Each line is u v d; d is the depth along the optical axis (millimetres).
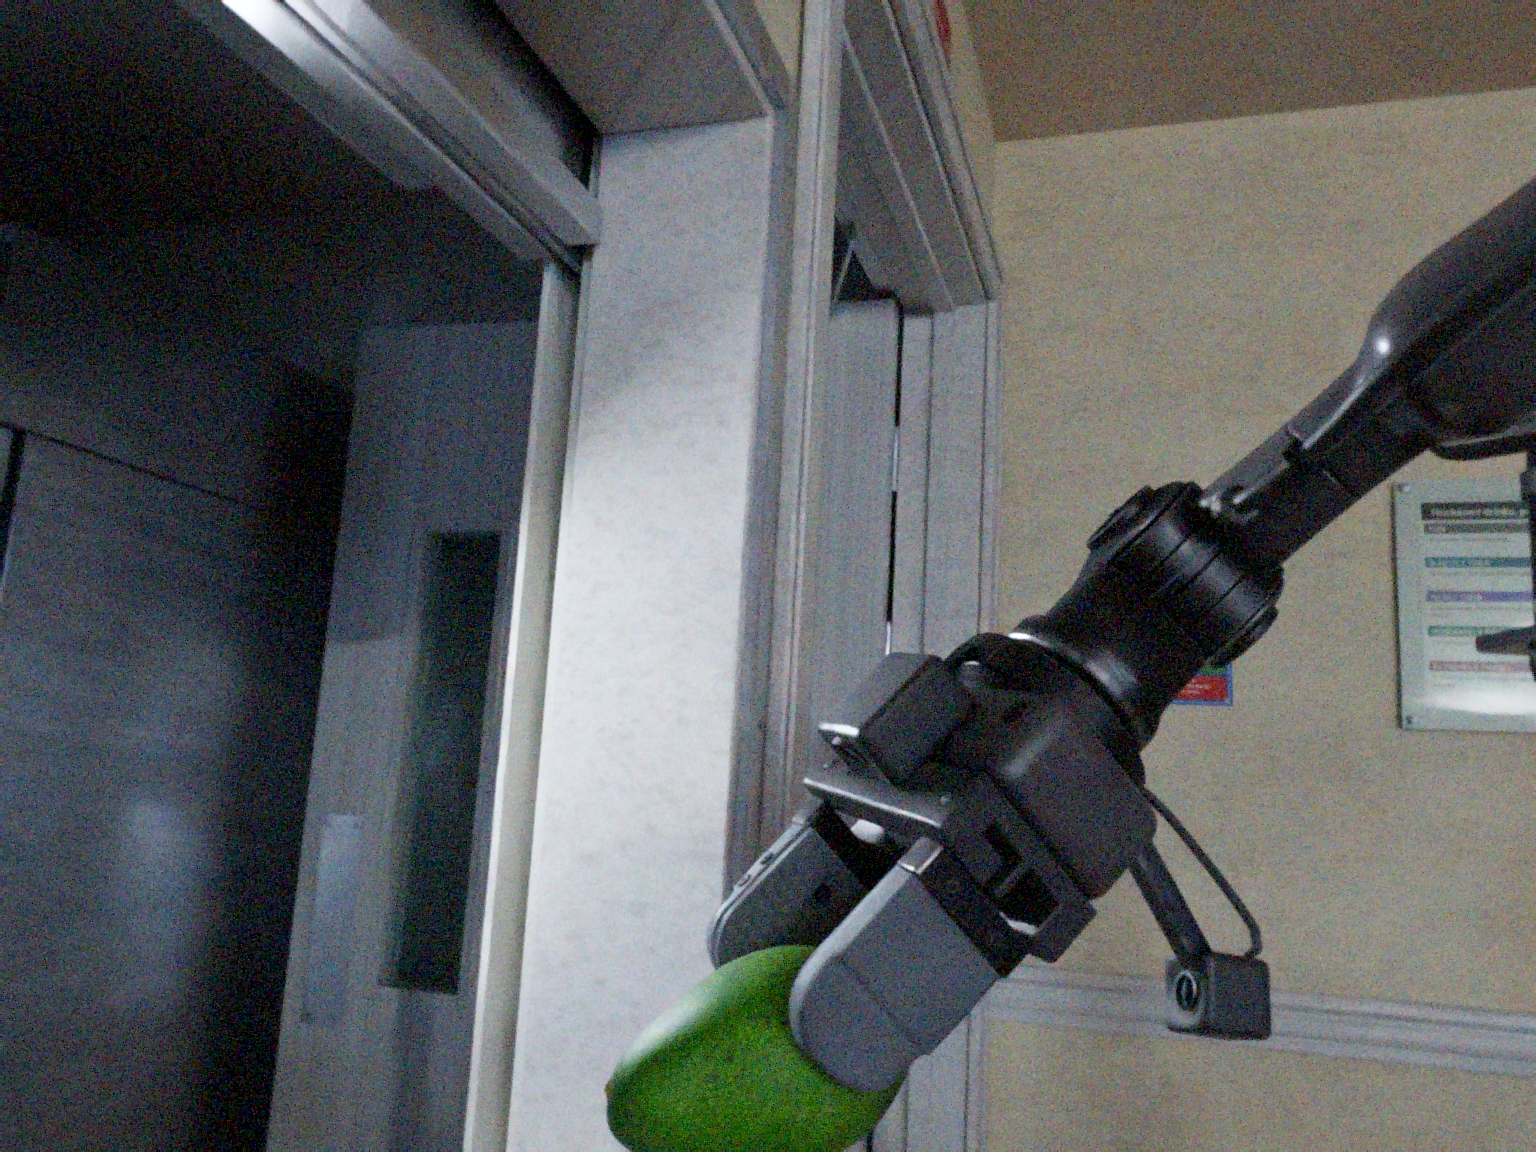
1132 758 359
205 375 1892
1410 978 1632
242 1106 1970
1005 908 347
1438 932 1632
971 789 325
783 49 866
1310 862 1692
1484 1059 1580
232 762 1948
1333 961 1662
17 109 2089
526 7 721
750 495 783
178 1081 1841
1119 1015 1710
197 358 1877
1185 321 1877
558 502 878
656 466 801
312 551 2133
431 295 2301
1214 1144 1664
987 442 1845
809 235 865
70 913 1657
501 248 2273
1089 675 365
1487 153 1791
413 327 2300
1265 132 1893
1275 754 1730
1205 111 1898
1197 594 383
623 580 793
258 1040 2005
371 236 2368
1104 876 336
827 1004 315
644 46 753
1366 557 1741
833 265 2068
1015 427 1925
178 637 1840
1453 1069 1593
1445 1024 1595
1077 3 1660
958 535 1820
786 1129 324
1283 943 1684
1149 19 1685
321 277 2385
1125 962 1738
